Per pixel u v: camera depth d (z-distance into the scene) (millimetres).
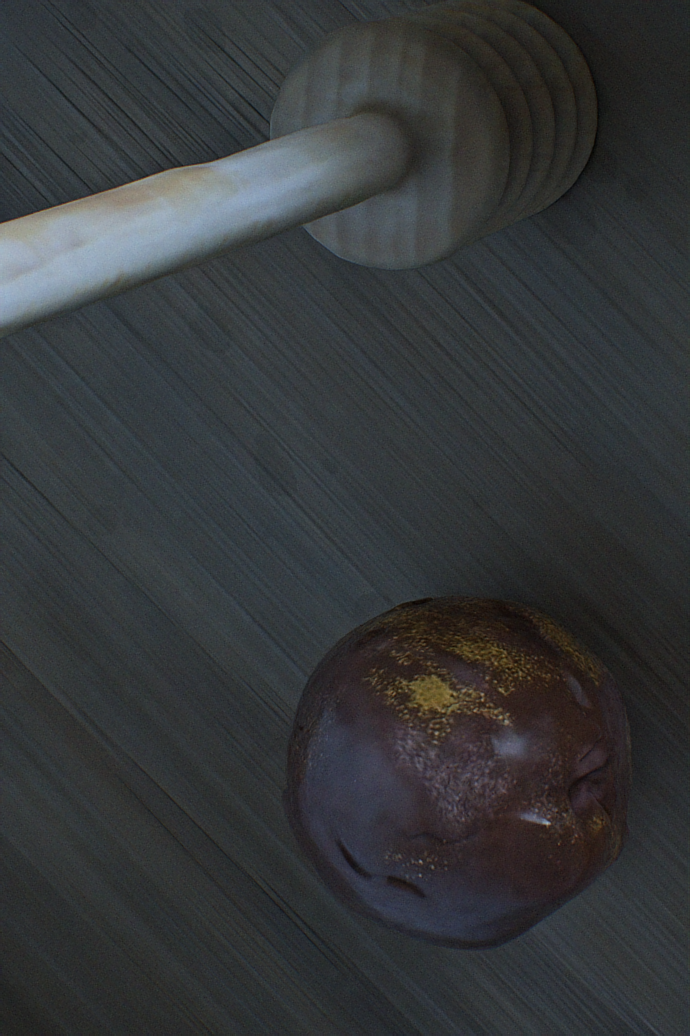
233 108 252
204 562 266
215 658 269
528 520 252
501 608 240
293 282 255
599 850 231
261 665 267
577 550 250
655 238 240
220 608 267
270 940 275
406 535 257
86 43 256
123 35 255
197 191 186
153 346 262
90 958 284
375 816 230
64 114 259
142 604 270
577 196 241
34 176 262
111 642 273
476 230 219
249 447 261
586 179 241
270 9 248
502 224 231
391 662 234
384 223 221
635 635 250
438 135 217
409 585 258
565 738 231
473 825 228
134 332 263
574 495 249
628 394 244
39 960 287
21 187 263
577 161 238
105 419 266
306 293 254
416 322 251
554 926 262
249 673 268
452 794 228
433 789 228
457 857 229
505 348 248
